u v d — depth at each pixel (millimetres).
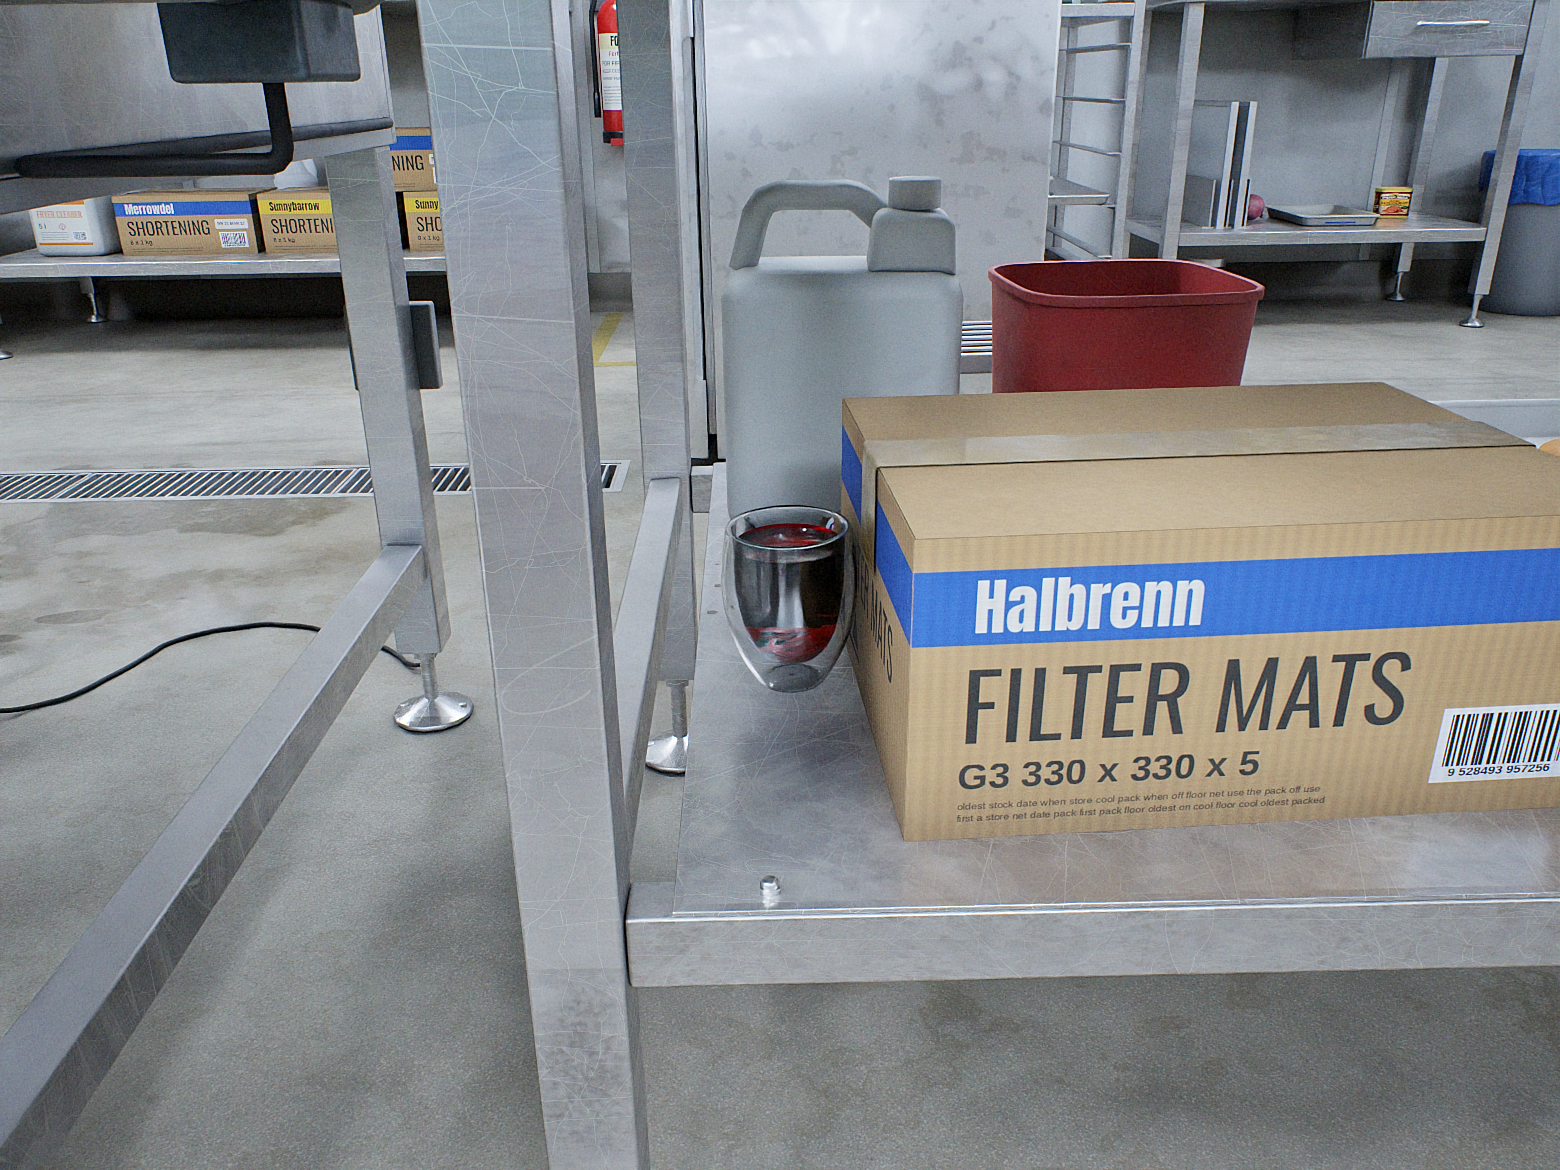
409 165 3233
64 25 614
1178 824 607
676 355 1119
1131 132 2961
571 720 502
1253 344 3233
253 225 3281
